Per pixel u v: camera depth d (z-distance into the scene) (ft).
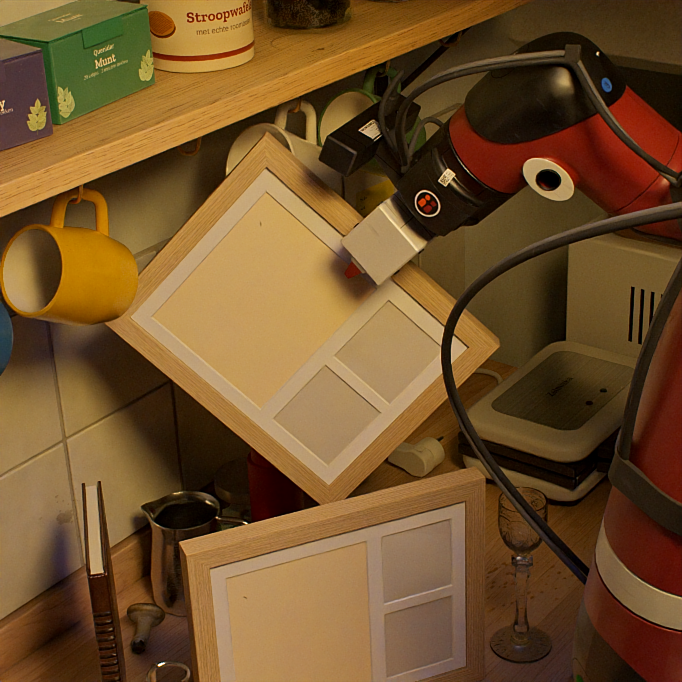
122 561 5.100
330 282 4.275
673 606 2.934
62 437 4.767
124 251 4.041
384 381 4.366
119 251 4.009
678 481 2.753
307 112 4.643
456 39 5.398
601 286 6.201
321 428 4.428
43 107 3.715
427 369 4.341
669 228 3.733
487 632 4.853
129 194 4.777
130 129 3.779
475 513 4.353
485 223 6.628
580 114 3.633
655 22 6.013
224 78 4.162
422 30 4.645
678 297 2.680
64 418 4.741
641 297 6.092
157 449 5.143
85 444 4.846
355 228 4.007
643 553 2.899
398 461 5.760
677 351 2.672
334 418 4.415
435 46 5.965
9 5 4.206
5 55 3.621
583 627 3.209
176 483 5.272
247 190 4.192
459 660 4.585
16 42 3.730
